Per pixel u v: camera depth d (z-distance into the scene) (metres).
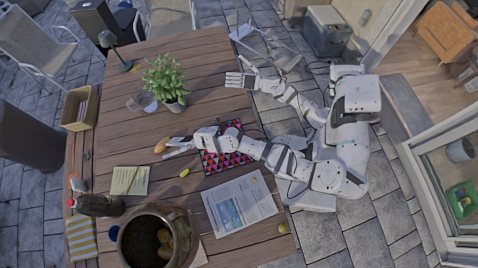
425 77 2.300
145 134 1.002
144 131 1.011
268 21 2.573
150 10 1.775
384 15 1.535
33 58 1.569
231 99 1.112
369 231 1.476
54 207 1.436
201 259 0.761
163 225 0.802
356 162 0.519
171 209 0.627
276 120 1.902
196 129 1.025
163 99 0.903
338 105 0.624
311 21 2.167
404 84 2.199
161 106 1.078
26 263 1.181
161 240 0.721
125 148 0.963
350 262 1.371
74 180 1.034
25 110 1.861
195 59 1.238
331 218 1.525
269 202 0.874
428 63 2.442
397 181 1.669
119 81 1.151
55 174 1.567
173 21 1.911
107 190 0.865
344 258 1.386
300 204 1.222
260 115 1.919
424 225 1.482
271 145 0.805
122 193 0.857
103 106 1.068
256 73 0.927
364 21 1.755
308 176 0.649
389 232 1.468
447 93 2.207
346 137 0.551
